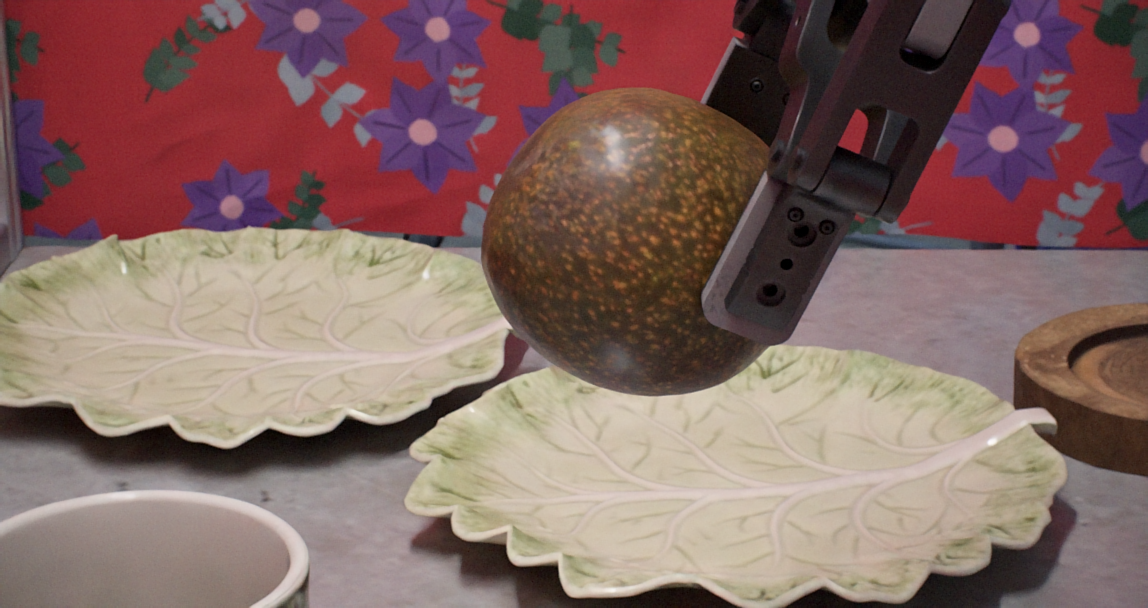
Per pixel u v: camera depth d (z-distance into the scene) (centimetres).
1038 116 118.2
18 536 76.9
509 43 118.8
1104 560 93.4
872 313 113.4
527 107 119.7
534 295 68.1
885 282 116.5
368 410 101.0
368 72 120.1
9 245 119.5
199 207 121.9
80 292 112.8
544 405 101.6
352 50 119.9
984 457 97.3
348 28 119.5
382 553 94.5
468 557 94.2
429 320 110.4
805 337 111.2
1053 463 95.7
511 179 69.4
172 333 110.4
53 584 78.1
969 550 90.2
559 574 88.8
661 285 67.5
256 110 120.7
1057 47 117.0
